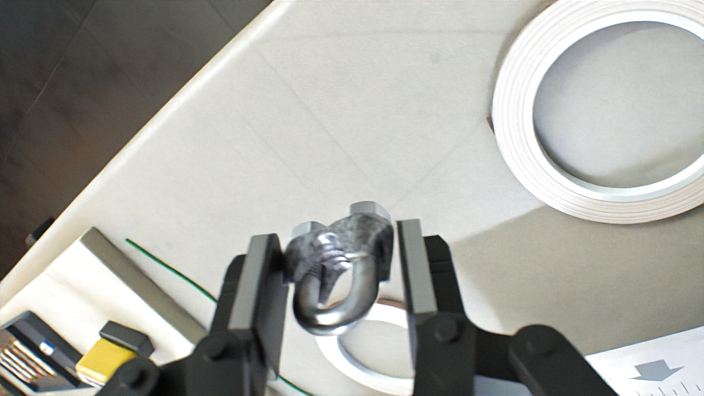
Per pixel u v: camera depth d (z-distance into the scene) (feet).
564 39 0.543
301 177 0.841
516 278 0.829
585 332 0.858
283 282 0.433
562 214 0.717
